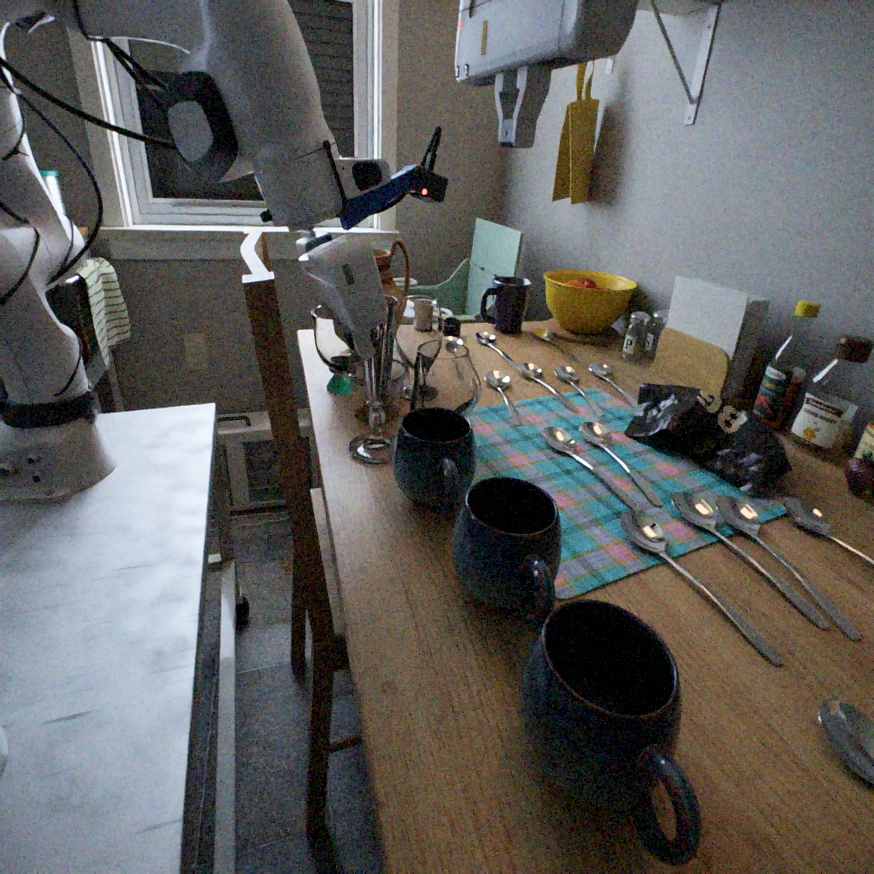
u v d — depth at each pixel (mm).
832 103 711
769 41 793
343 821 975
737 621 421
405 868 268
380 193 529
